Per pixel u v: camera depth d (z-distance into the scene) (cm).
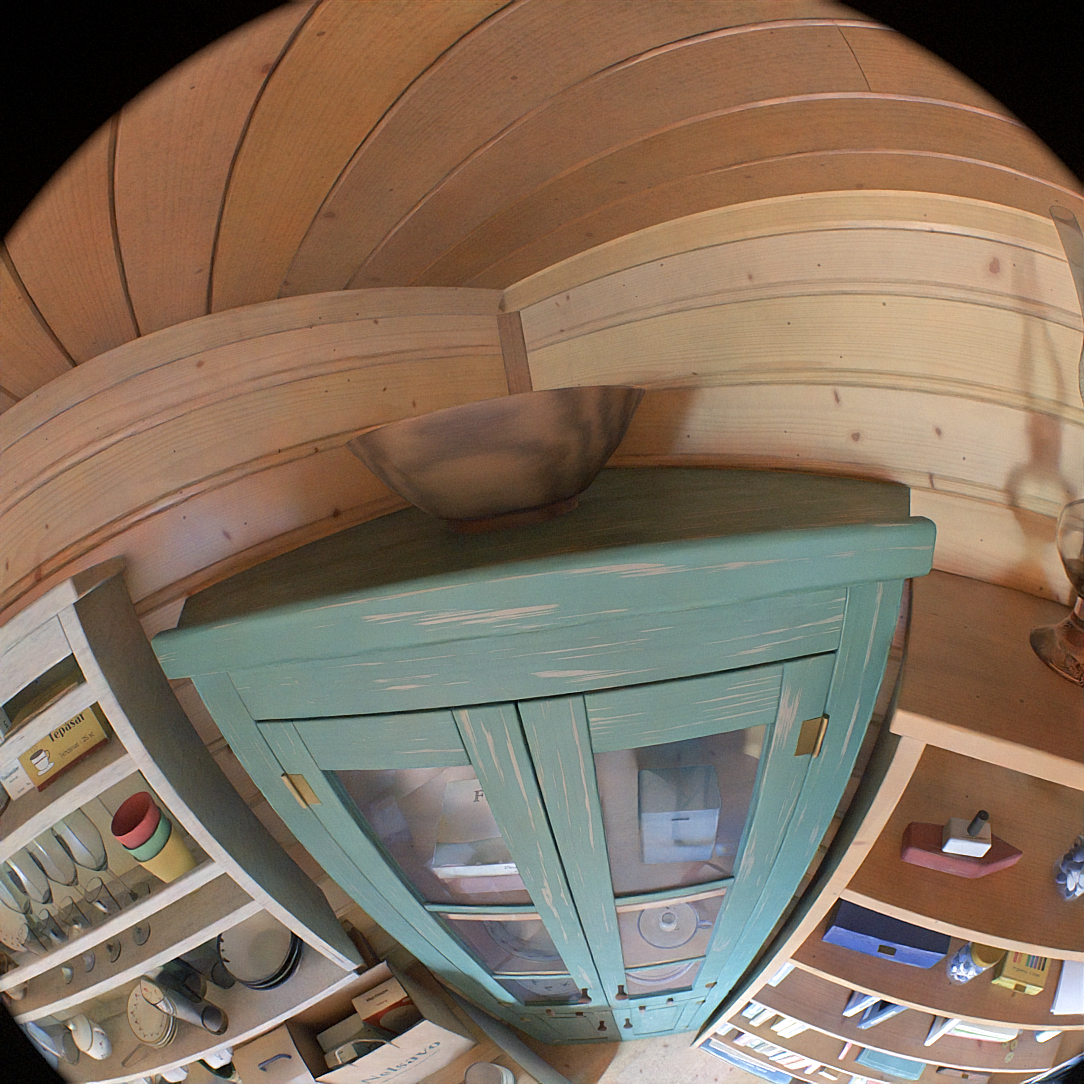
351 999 51.5
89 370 19.0
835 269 28.2
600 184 26.0
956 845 24.5
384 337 49.2
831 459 40.3
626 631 25.8
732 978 64.3
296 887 44.8
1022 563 26.6
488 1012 107.7
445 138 15.5
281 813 34.9
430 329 53.8
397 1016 52.5
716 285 38.8
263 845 43.3
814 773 32.6
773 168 19.4
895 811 34.4
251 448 41.2
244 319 32.6
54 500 21.6
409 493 30.8
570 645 26.1
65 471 22.0
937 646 24.1
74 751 19.7
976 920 18.8
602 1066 96.2
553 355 60.9
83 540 26.4
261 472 43.2
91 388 20.9
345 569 31.7
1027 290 12.4
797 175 19.5
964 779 33.6
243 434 39.8
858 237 23.9
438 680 27.2
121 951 18.7
